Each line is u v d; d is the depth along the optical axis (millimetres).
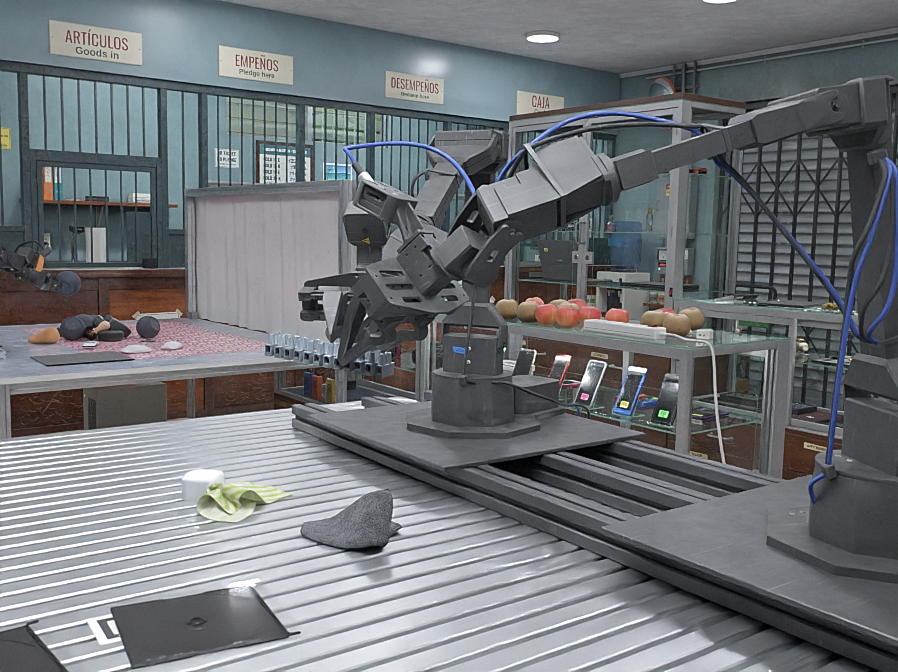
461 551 982
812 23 5608
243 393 5594
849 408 899
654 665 723
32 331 3998
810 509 897
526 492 1061
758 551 858
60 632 758
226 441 1453
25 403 4828
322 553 957
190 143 7225
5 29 4691
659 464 1256
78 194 6746
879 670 719
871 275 841
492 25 5849
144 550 954
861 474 833
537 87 6961
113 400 4155
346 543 967
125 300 5094
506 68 6755
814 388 6470
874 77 776
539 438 1314
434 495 1176
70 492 1155
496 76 6705
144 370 3056
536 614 824
